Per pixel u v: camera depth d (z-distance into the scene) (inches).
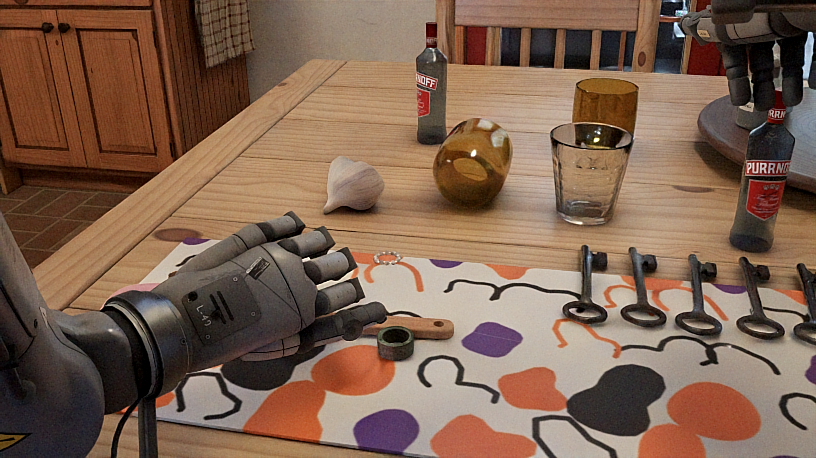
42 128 104.02
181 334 17.31
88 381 15.04
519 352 22.63
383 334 22.69
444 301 25.28
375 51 114.80
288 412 20.29
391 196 33.44
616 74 51.62
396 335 23.02
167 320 17.07
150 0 93.02
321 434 19.50
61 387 14.63
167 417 20.13
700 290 25.00
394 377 21.62
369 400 20.71
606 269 27.33
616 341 23.06
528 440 19.20
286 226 20.42
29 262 91.46
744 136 35.61
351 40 114.81
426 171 36.04
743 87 19.60
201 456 18.98
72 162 105.44
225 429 19.83
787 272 26.94
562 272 26.92
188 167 36.93
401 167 36.59
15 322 12.82
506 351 22.68
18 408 13.96
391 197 33.34
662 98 46.44
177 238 30.00
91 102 100.89
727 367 21.78
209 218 31.71
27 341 13.27
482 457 18.67
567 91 47.97
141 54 96.01
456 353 22.63
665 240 29.32
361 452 19.07
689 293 25.51
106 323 16.45
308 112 44.63
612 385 21.14
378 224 30.92
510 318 24.30
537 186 34.25
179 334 17.27
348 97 47.31
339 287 20.39
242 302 18.47
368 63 55.06
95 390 15.16
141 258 28.52
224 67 112.19
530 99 46.46
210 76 108.02
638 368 21.82
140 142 101.72
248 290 18.59
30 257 92.62
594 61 59.48
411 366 22.08
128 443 19.41
